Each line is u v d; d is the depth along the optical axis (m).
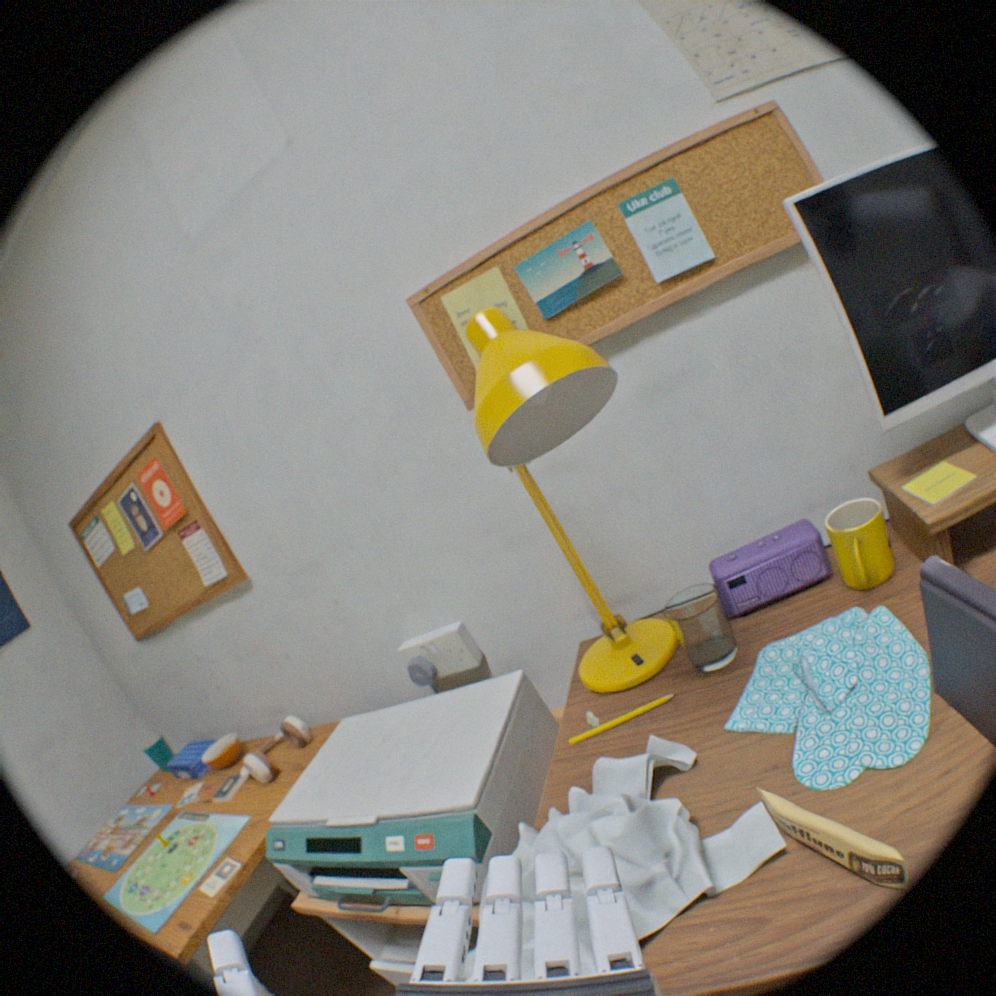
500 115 0.676
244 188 0.810
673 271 0.680
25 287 1.044
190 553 1.122
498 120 0.679
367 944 0.779
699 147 0.613
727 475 0.775
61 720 1.246
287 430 0.951
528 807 0.684
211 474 1.039
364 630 1.064
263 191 0.804
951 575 0.330
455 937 0.150
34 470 1.257
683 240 0.664
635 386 0.768
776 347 0.693
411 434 0.889
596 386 0.498
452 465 0.888
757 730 0.504
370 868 0.678
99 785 1.257
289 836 0.706
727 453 0.764
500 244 0.730
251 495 1.027
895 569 0.588
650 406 0.772
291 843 0.697
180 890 0.708
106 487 1.139
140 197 0.866
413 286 0.802
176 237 0.877
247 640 1.182
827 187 0.464
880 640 0.487
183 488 1.055
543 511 0.764
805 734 0.458
